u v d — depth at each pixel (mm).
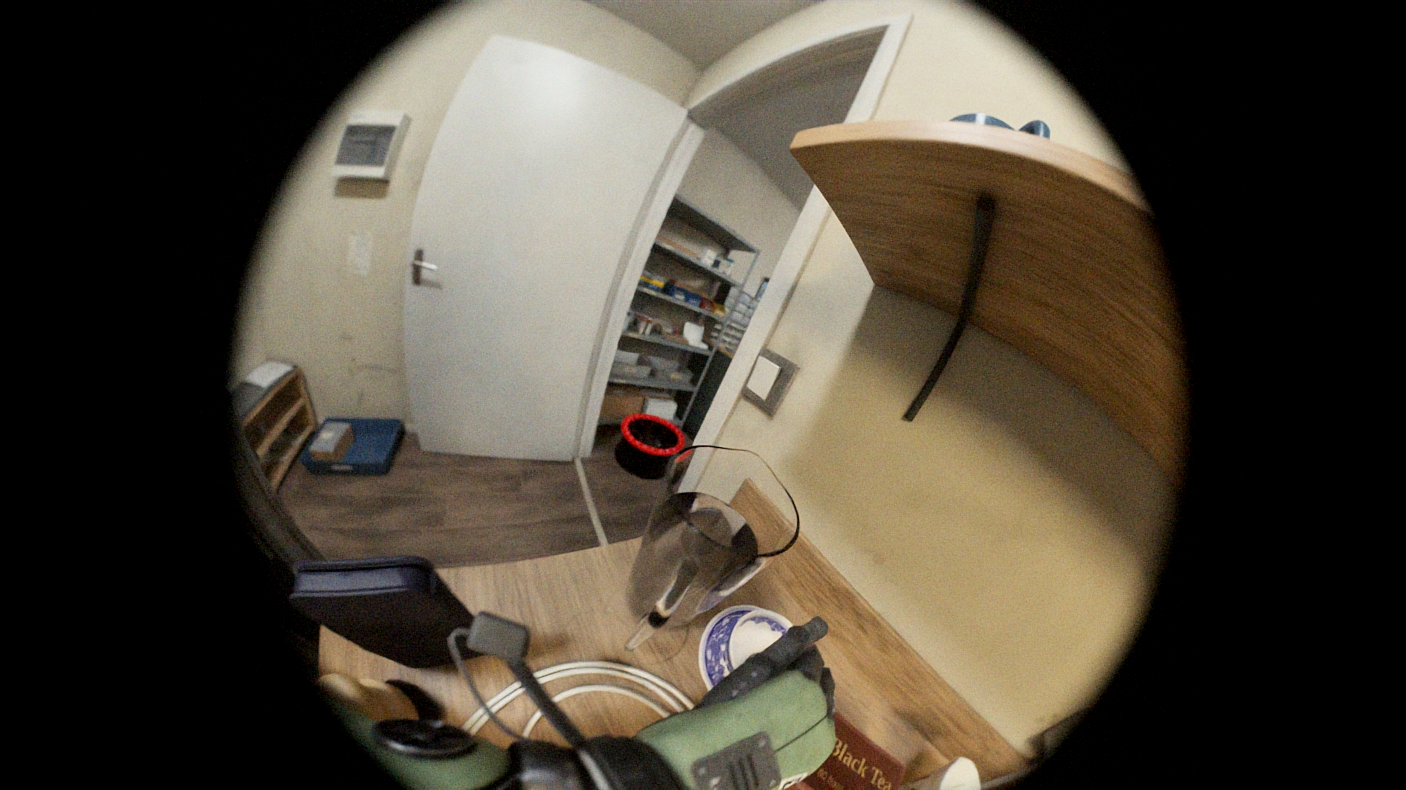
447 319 702
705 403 2160
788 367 344
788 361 344
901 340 235
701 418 2191
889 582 218
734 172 1497
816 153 100
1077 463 83
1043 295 68
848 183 113
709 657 188
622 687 141
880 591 223
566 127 531
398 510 577
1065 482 92
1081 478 78
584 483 1340
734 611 245
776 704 71
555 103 445
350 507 398
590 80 432
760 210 1824
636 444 1505
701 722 62
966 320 163
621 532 1176
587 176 697
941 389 201
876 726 127
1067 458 93
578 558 243
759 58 370
